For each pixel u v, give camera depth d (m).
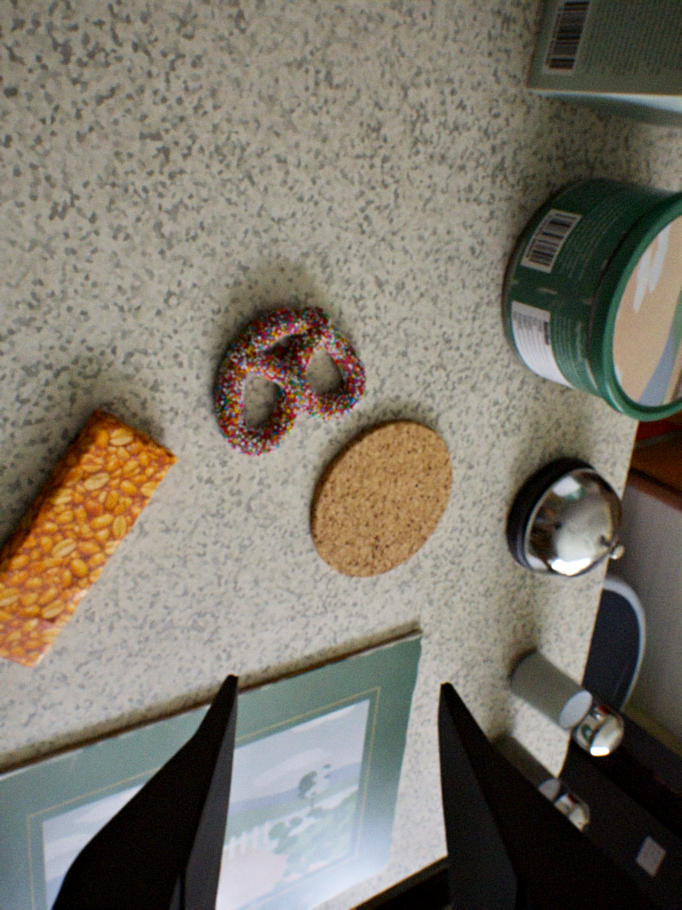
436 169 0.423
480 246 0.458
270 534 0.450
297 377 0.405
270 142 0.368
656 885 1.252
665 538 1.768
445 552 0.536
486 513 0.545
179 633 0.440
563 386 0.541
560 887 0.147
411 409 0.474
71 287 0.343
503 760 0.183
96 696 0.425
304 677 0.498
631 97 0.389
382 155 0.402
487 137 0.434
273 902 0.562
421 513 0.501
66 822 0.438
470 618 0.576
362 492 0.468
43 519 0.358
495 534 0.558
